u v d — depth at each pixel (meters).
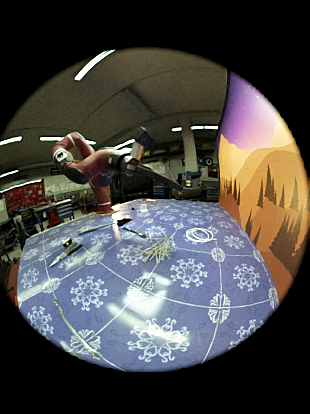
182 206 0.967
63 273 0.180
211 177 3.360
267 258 0.098
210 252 0.274
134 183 2.134
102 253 0.318
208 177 3.434
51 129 1.005
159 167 4.466
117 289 0.175
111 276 0.216
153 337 0.053
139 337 0.053
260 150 0.129
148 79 0.485
